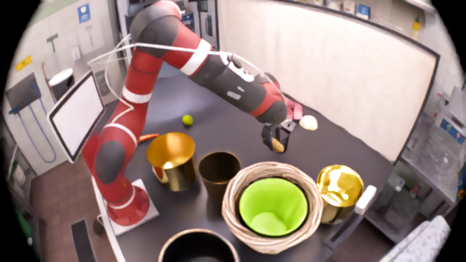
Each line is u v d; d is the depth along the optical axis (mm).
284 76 1430
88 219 1582
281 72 1428
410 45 634
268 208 771
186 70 448
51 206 1607
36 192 1707
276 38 1322
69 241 1347
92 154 556
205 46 437
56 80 384
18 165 1478
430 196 1313
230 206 594
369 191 494
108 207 710
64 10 1307
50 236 1320
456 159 872
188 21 5105
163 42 385
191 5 5172
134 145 638
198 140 1140
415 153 973
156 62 593
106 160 543
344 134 1145
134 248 670
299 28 1133
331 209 632
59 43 1474
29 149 1690
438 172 829
